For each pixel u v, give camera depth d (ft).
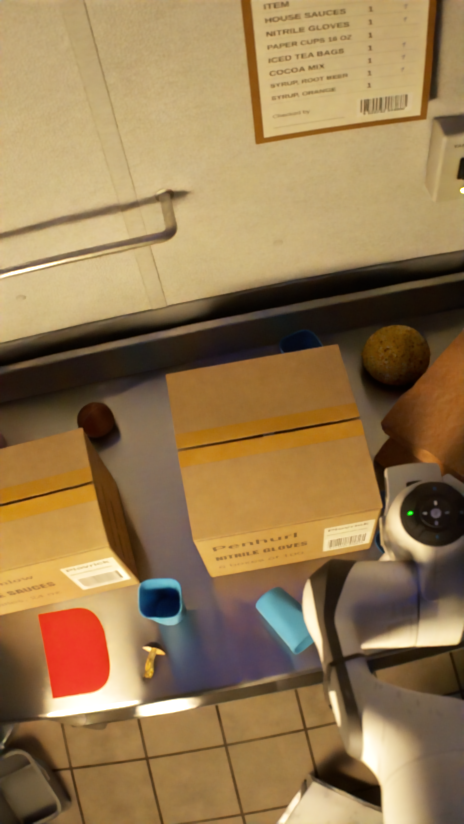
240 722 6.494
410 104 3.153
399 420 3.917
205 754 6.383
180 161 3.416
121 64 2.840
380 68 2.946
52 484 3.634
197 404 3.824
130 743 6.463
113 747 6.453
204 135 3.296
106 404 4.685
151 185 3.520
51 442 3.757
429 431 3.891
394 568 2.620
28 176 3.291
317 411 3.745
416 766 1.834
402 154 3.628
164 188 3.552
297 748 6.354
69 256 3.439
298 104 3.064
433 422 3.908
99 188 3.465
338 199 3.862
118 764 6.380
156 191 3.564
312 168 3.620
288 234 4.049
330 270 4.414
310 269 4.369
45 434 4.626
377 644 2.592
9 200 3.398
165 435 4.567
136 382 4.736
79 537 3.531
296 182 3.692
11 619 4.137
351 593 2.559
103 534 3.531
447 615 2.508
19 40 2.609
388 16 2.701
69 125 3.077
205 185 3.593
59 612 4.134
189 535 4.289
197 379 3.901
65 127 3.082
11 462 3.719
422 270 4.546
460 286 4.572
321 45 2.797
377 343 4.436
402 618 2.525
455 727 1.909
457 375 4.005
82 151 3.231
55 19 2.560
